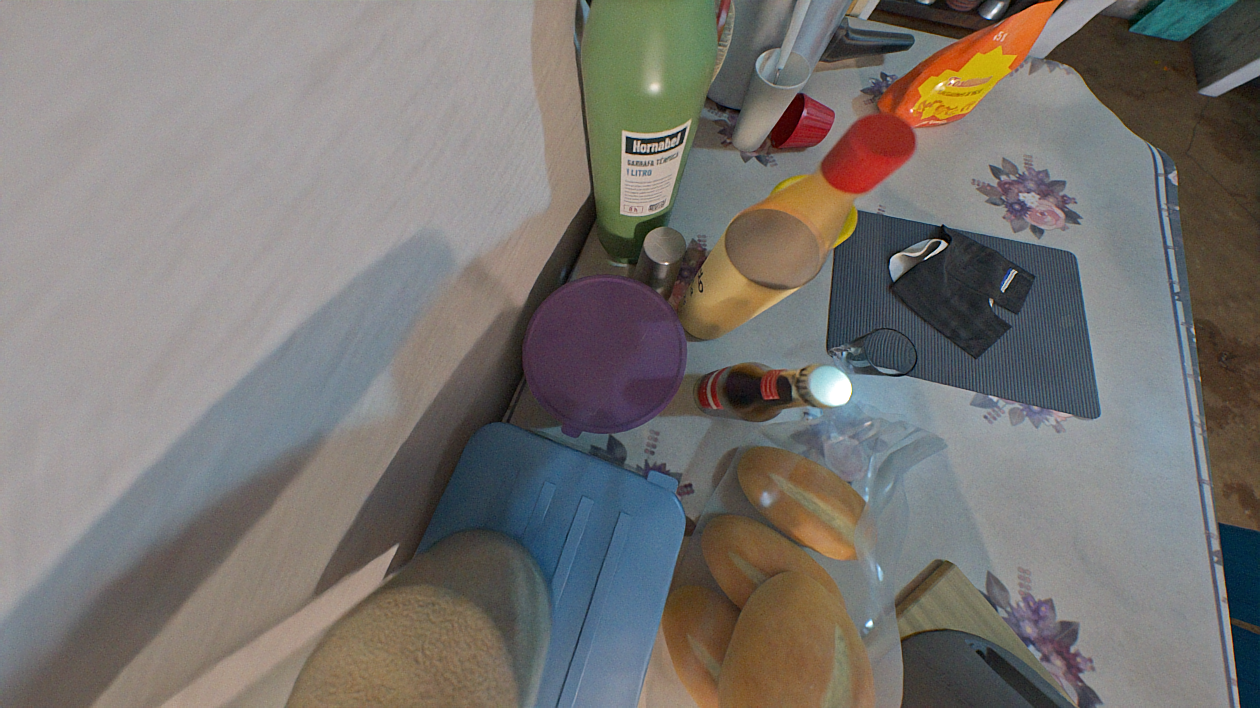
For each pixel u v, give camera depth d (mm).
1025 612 304
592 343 292
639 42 166
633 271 410
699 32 169
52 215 63
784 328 387
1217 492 1031
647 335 293
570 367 286
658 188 267
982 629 290
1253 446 1067
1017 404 357
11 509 71
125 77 66
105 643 96
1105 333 377
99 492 83
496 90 170
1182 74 1527
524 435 255
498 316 270
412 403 199
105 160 67
